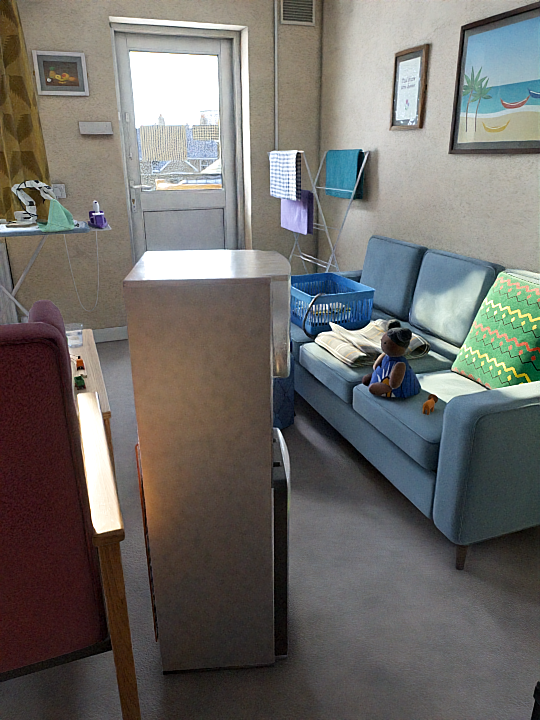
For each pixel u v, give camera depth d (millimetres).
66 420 878
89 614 1084
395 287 2925
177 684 1420
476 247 2700
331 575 1783
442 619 1612
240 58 3906
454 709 1351
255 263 1226
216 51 3898
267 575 1352
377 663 1474
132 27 3616
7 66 3262
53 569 987
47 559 972
